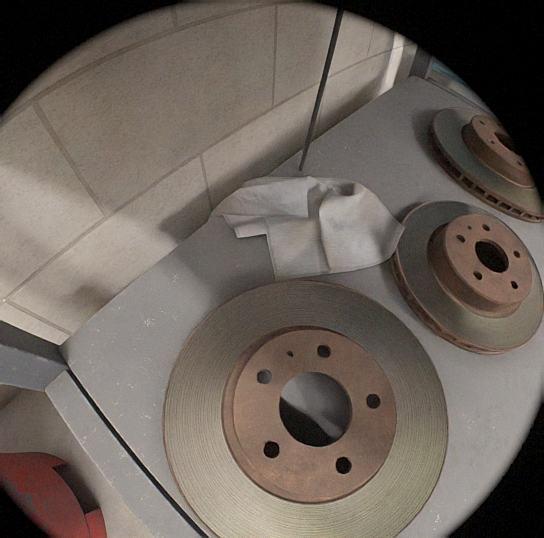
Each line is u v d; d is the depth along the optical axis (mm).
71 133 295
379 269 382
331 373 267
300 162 454
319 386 319
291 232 405
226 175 573
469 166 433
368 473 229
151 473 285
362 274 379
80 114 288
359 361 271
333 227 399
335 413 306
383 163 474
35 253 361
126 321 360
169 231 556
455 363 323
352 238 400
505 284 311
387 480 252
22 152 265
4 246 317
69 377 330
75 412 312
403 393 287
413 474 252
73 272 437
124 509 420
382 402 254
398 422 275
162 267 393
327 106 675
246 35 366
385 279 375
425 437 267
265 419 251
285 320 326
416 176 460
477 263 325
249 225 405
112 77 284
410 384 290
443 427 269
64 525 316
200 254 400
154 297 373
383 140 503
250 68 421
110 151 351
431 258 364
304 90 563
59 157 304
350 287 372
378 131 515
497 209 426
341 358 273
